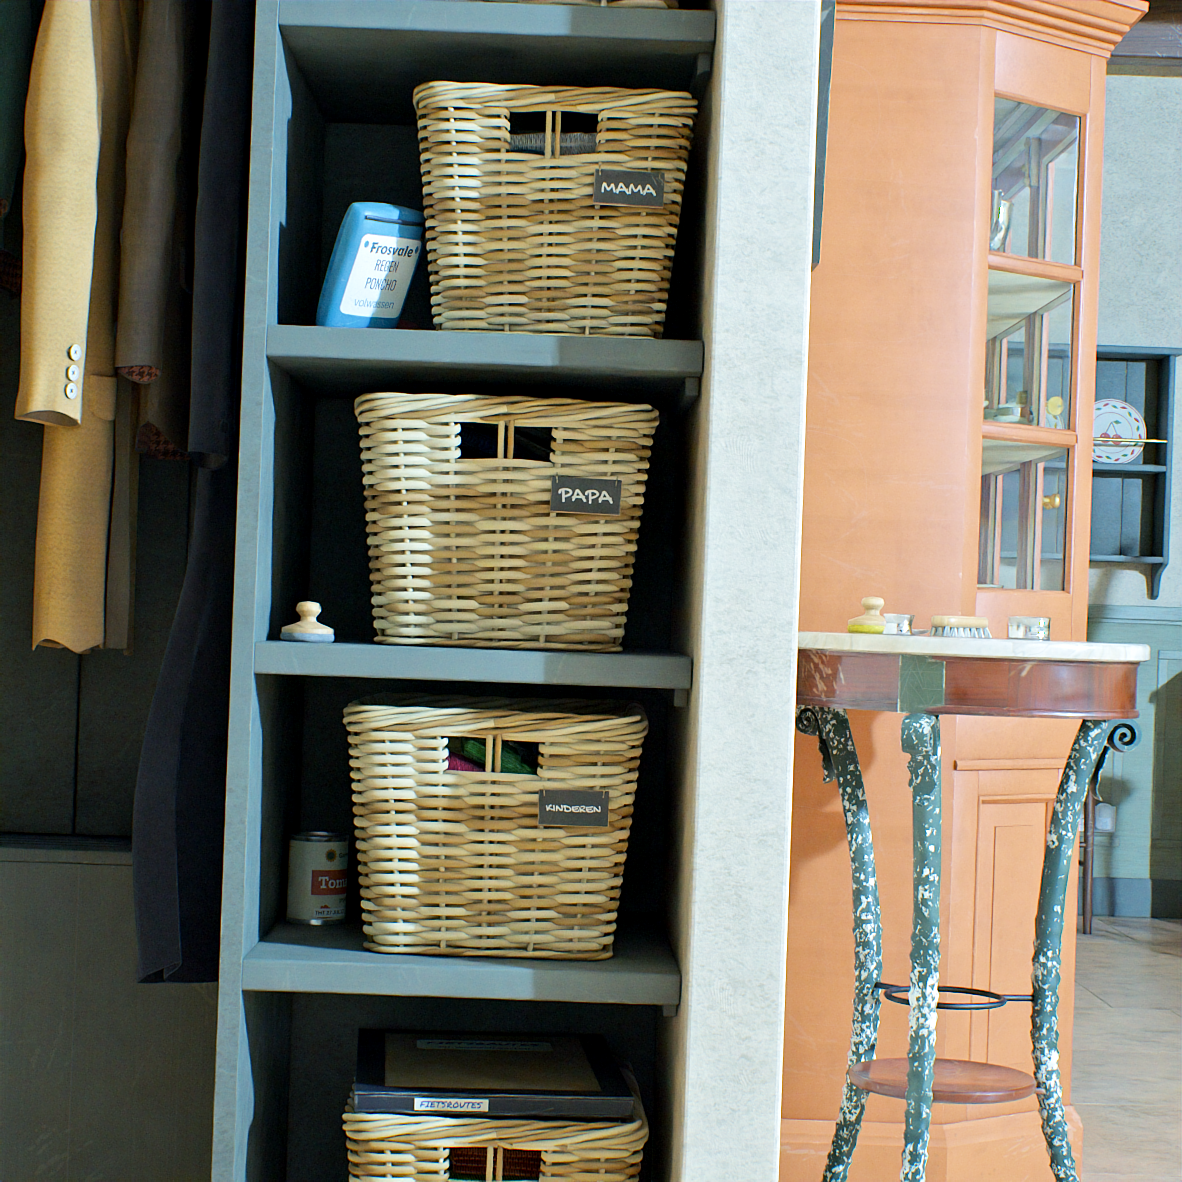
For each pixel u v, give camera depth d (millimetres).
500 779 2929
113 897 3287
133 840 2987
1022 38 3608
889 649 3043
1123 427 7886
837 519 3541
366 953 2953
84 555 3022
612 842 2947
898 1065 3296
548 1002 3459
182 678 2985
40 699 3450
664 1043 3254
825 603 3540
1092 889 7398
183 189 3064
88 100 2954
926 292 3546
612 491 2936
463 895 2948
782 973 2793
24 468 3453
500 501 2939
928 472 3543
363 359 2885
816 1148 3514
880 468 3542
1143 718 7902
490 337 2883
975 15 3542
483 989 2876
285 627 2980
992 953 3604
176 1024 3287
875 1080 3183
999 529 4480
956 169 3548
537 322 2953
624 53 2969
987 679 3014
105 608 3141
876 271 3545
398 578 2957
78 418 2953
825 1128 3524
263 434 2888
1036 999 3242
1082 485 3708
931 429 3544
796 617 2798
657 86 3148
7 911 3285
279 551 3094
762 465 2798
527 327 2948
